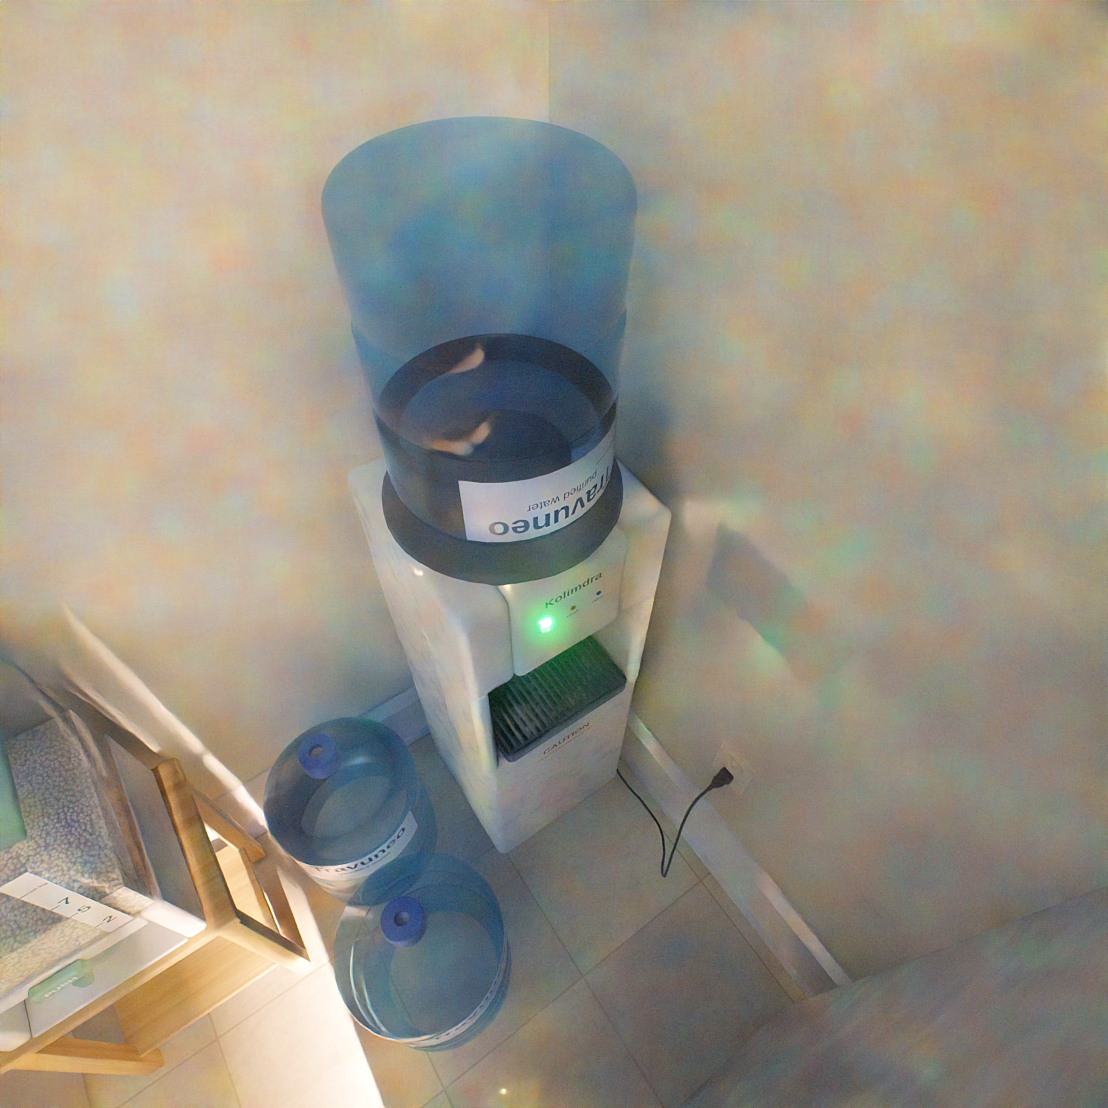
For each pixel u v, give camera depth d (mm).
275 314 787
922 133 487
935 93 468
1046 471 522
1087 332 458
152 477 833
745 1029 1314
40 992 827
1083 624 553
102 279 666
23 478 748
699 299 748
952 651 679
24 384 688
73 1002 943
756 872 1305
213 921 1010
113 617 937
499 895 1450
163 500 862
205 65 603
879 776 869
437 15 680
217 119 634
